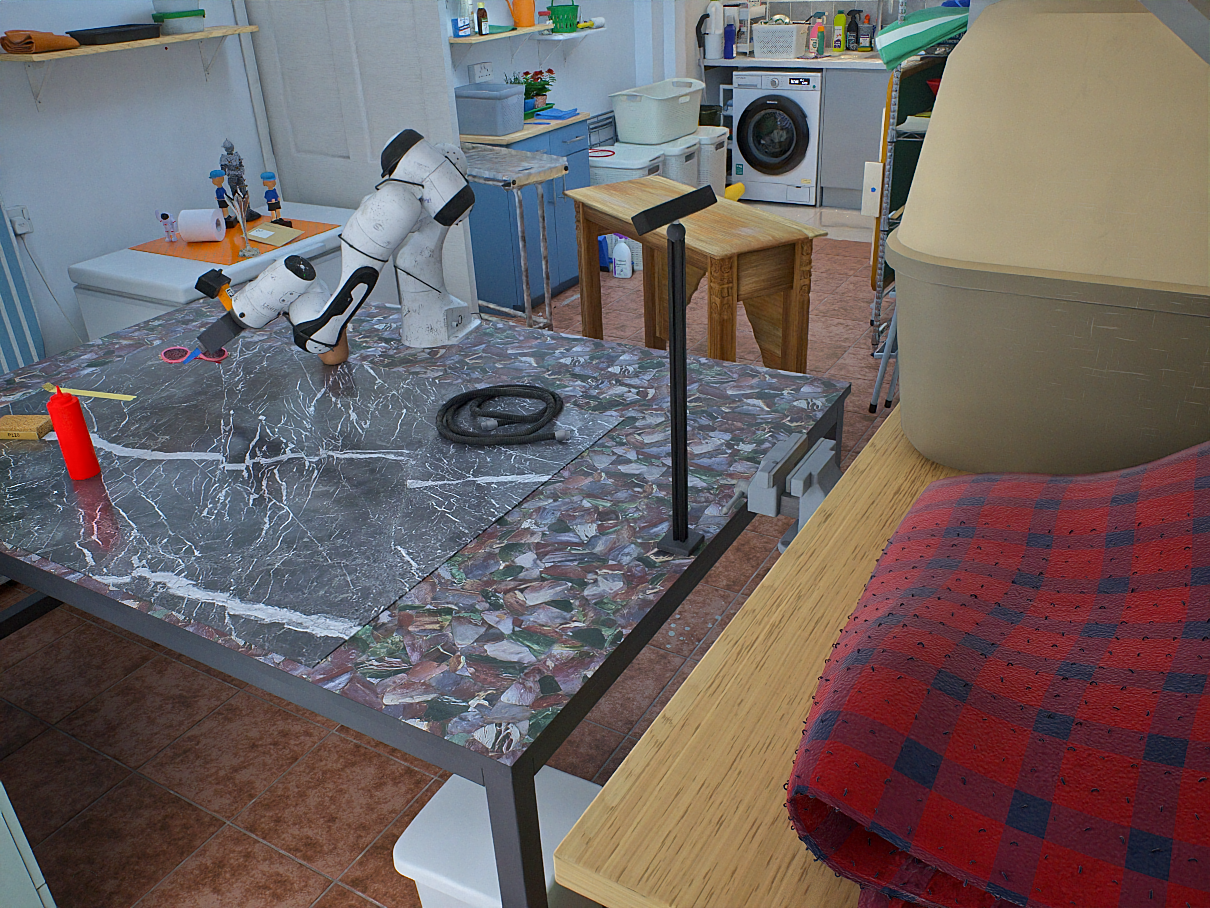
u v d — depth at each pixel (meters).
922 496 0.569
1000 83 0.540
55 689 2.685
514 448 2.014
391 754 2.411
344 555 1.694
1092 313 0.551
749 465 1.910
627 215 3.631
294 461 2.010
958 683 0.379
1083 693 0.372
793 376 2.269
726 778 0.427
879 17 6.478
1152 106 0.507
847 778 0.341
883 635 0.405
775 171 6.706
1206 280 0.516
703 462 1.929
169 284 3.003
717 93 7.057
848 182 6.555
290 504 1.857
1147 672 0.375
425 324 2.520
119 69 3.388
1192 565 0.424
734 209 3.601
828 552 0.574
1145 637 0.395
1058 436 0.597
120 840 2.217
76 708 2.613
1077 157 0.530
